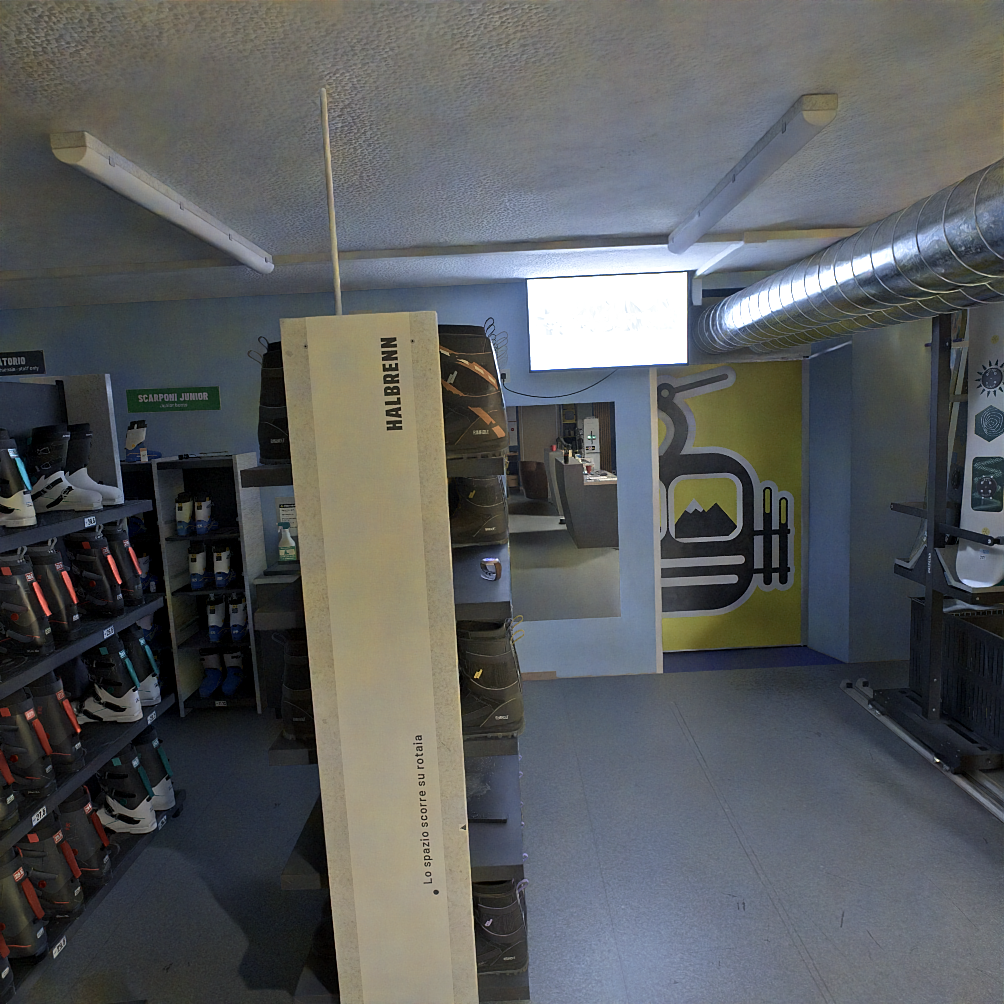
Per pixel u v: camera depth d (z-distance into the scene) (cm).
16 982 212.5
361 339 169.0
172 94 166.9
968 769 322.8
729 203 255.5
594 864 276.0
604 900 255.3
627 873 269.6
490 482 256.0
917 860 267.7
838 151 228.6
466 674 186.7
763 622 501.3
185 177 223.4
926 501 376.6
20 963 218.9
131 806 284.7
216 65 154.5
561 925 243.9
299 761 186.8
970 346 333.7
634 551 459.1
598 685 454.4
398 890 187.1
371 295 437.7
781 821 297.7
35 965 219.7
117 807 284.8
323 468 172.8
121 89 162.9
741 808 308.8
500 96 177.4
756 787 325.0
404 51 152.9
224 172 220.9
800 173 249.7
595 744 374.9
